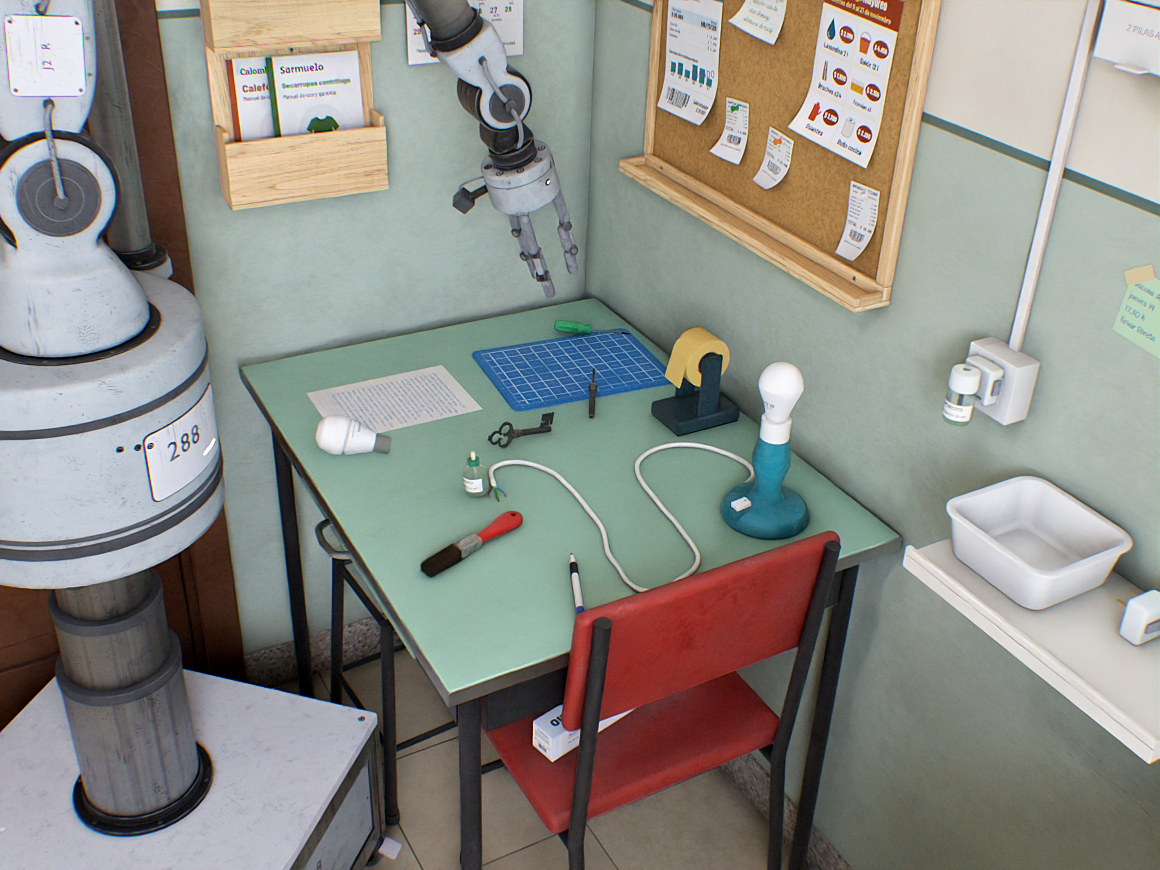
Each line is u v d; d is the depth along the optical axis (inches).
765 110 69.61
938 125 58.66
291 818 69.67
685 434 75.43
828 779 79.54
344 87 76.91
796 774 82.88
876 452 68.05
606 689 58.84
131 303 54.71
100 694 63.90
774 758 70.02
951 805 69.01
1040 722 61.37
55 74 49.23
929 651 67.77
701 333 74.40
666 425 76.05
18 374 52.17
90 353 54.10
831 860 81.07
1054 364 55.61
